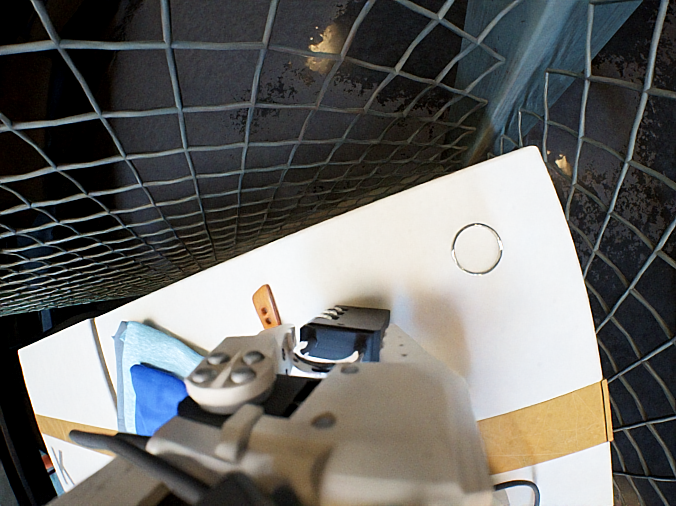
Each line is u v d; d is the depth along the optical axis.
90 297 0.564
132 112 0.126
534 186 0.133
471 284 0.144
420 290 0.153
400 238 0.157
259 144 0.218
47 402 0.342
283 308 0.179
